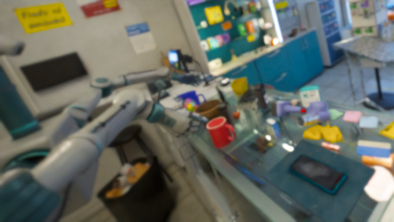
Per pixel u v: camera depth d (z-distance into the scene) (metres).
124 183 1.555
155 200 1.658
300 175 0.605
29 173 0.310
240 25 2.860
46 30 1.791
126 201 1.460
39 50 1.769
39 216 0.285
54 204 0.305
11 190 0.277
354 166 0.596
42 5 1.771
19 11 1.692
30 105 1.747
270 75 2.901
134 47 2.192
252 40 3.114
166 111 0.658
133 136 1.920
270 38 3.165
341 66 3.895
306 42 3.434
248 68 2.670
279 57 2.994
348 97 2.790
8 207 0.268
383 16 2.172
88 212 1.998
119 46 2.115
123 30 2.131
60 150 0.359
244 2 3.005
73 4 1.892
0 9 1.631
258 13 3.165
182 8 2.287
